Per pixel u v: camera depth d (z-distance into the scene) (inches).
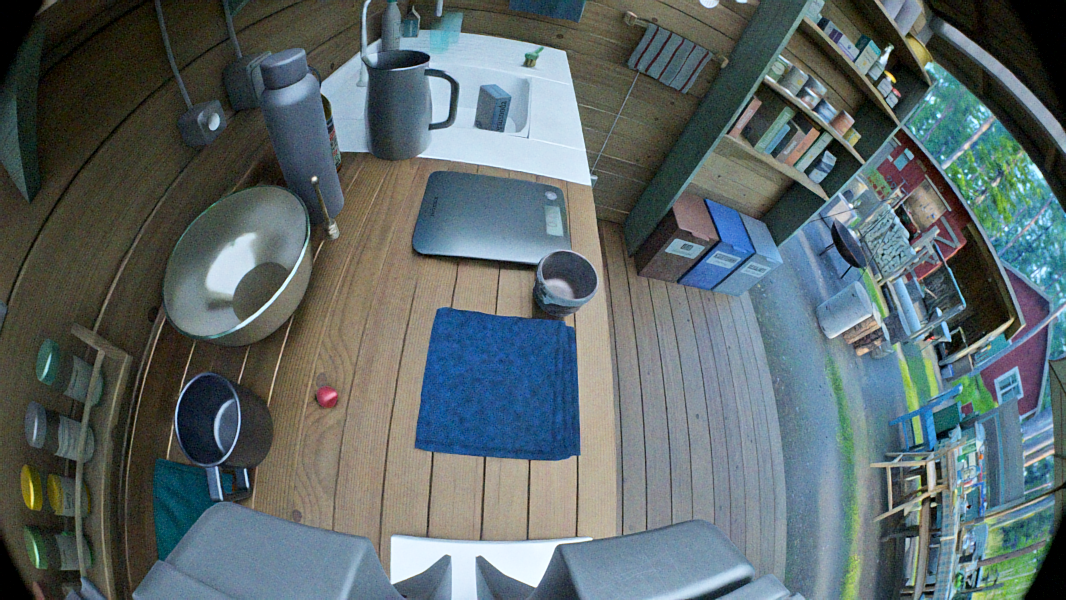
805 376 66.03
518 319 15.32
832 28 20.87
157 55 4.56
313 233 15.67
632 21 30.79
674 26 32.42
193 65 7.14
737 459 51.28
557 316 16.62
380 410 12.56
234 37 8.51
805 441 56.64
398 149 18.66
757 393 59.58
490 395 13.36
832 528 46.23
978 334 96.96
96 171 3.94
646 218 61.48
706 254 58.78
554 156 23.22
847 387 69.28
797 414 59.65
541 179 21.49
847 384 69.89
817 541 44.22
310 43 16.40
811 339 73.45
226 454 7.48
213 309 11.28
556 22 34.46
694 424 53.06
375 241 16.32
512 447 12.53
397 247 16.45
